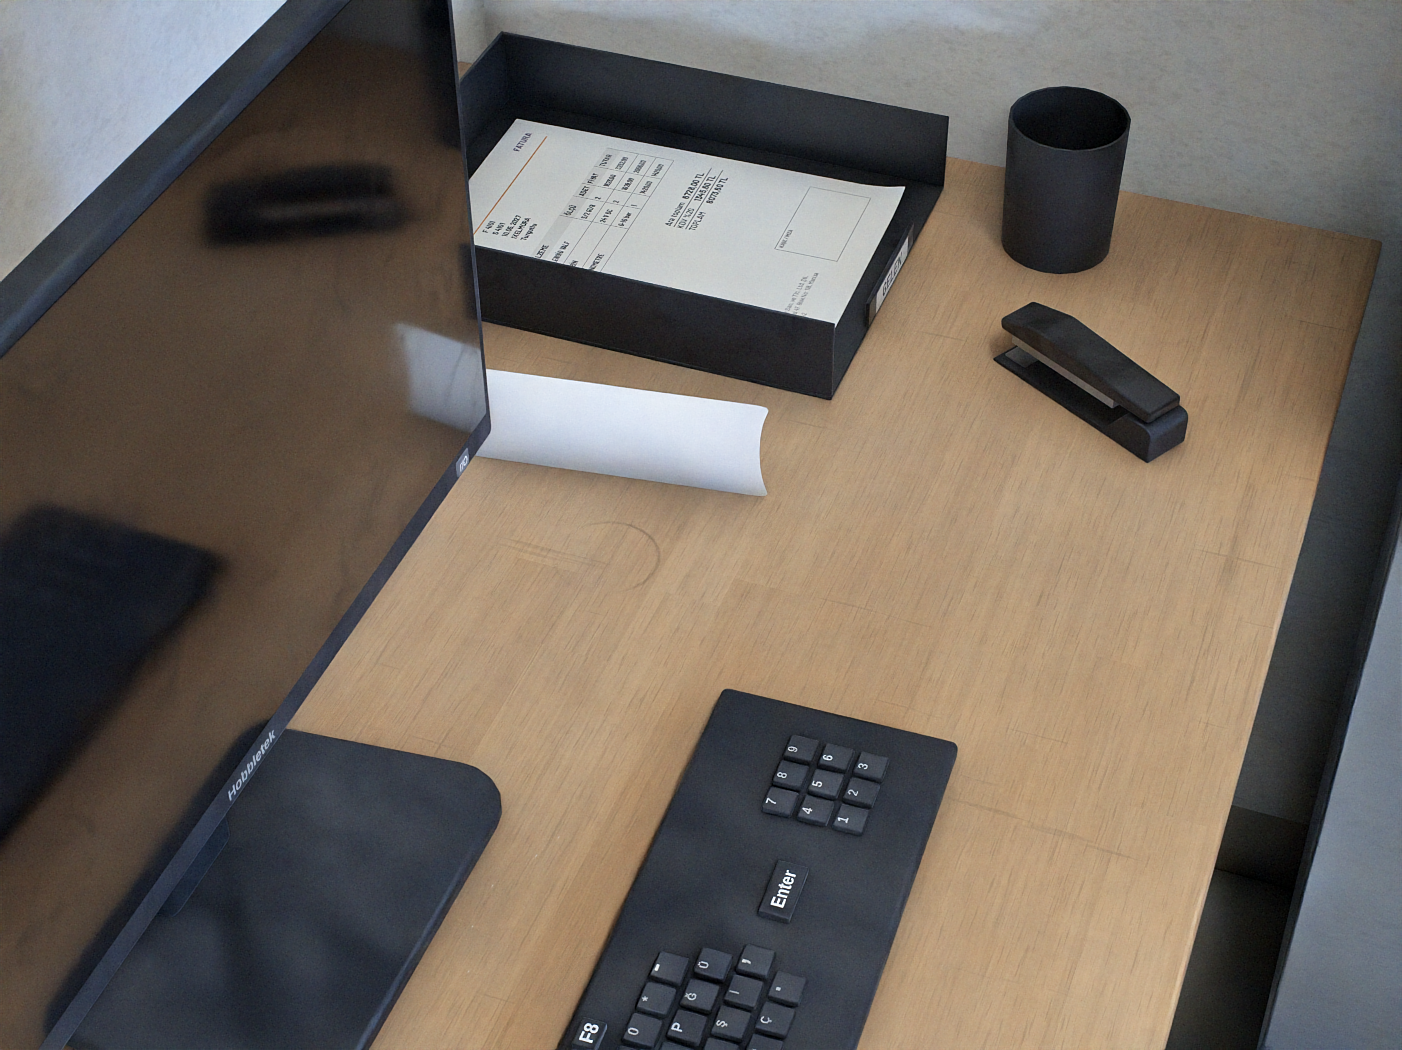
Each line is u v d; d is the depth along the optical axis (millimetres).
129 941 993
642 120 1672
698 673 1267
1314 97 1575
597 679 1265
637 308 1452
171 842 1007
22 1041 924
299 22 953
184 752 999
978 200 1608
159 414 910
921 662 1272
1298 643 1895
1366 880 1541
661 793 1202
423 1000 1106
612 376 1464
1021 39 1628
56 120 1272
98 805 938
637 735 1233
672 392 1452
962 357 1476
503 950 1128
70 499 863
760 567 1330
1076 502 1370
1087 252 1535
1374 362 1694
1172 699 1249
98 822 941
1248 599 1307
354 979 1098
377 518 1136
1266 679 1933
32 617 857
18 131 1241
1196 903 1145
